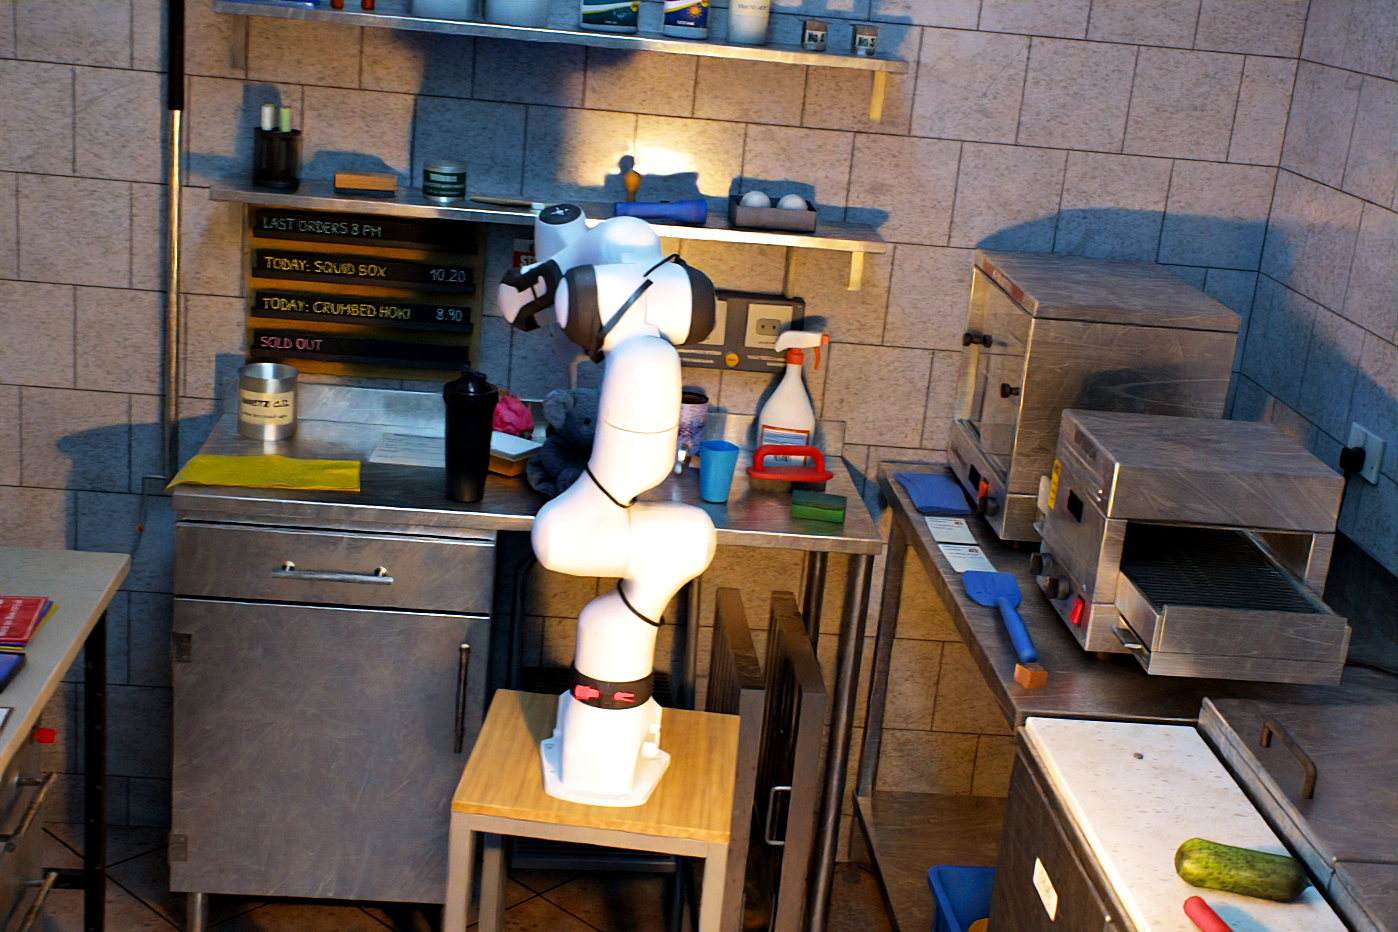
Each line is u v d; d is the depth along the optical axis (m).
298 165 3.409
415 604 3.166
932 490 3.409
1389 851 2.132
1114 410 3.099
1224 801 2.316
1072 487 2.814
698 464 3.401
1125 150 3.497
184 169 3.399
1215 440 2.787
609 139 3.430
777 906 3.364
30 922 2.458
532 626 3.709
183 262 3.449
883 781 3.860
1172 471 2.630
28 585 2.886
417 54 3.364
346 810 3.273
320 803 3.266
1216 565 2.865
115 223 3.420
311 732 3.224
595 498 2.482
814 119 3.443
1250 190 3.534
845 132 3.454
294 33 3.339
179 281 3.419
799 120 3.442
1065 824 2.283
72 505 3.575
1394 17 3.093
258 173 3.282
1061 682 2.634
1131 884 2.091
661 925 3.607
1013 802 2.516
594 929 3.571
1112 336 3.061
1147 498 2.640
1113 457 2.646
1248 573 2.737
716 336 3.493
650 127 3.429
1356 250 3.170
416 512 3.098
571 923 3.584
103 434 3.538
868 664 3.779
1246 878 2.066
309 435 3.437
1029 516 3.146
